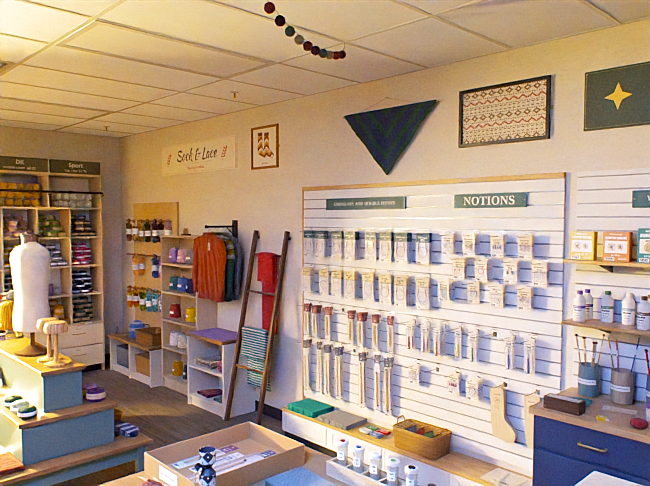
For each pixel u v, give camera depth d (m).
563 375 3.350
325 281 4.680
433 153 3.947
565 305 3.328
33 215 6.486
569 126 3.277
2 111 5.585
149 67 3.955
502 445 3.624
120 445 3.471
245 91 4.691
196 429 5.008
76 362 3.529
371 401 4.406
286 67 3.946
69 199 6.792
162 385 6.304
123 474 4.124
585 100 3.197
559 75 3.309
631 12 2.886
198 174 6.085
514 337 3.509
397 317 4.196
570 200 3.287
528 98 3.437
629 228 3.050
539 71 3.393
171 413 5.419
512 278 3.479
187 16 2.956
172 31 3.193
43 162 6.411
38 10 2.875
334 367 4.683
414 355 4.097
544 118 3.371
